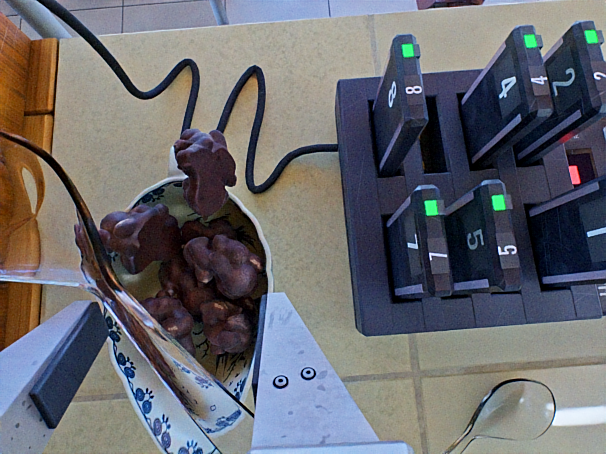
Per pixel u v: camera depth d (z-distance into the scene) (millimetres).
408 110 187
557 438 262
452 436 263
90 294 288
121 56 330
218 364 256
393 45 197
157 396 222
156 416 212
